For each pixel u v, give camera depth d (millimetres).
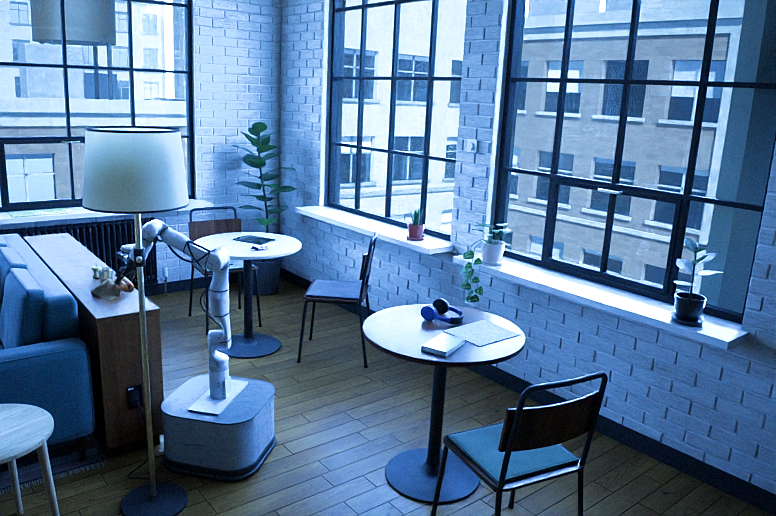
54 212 4625
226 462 2821
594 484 2952
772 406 2714
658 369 3133
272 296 5515
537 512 2730
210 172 5472
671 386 3096
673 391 3080
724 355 2861
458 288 4203
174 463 2874
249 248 4086
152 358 2976
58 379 2720
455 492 2825
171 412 2839
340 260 5260
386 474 2947
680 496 2875
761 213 2736
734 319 2884
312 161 5423
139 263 2375
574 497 2846
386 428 3390
